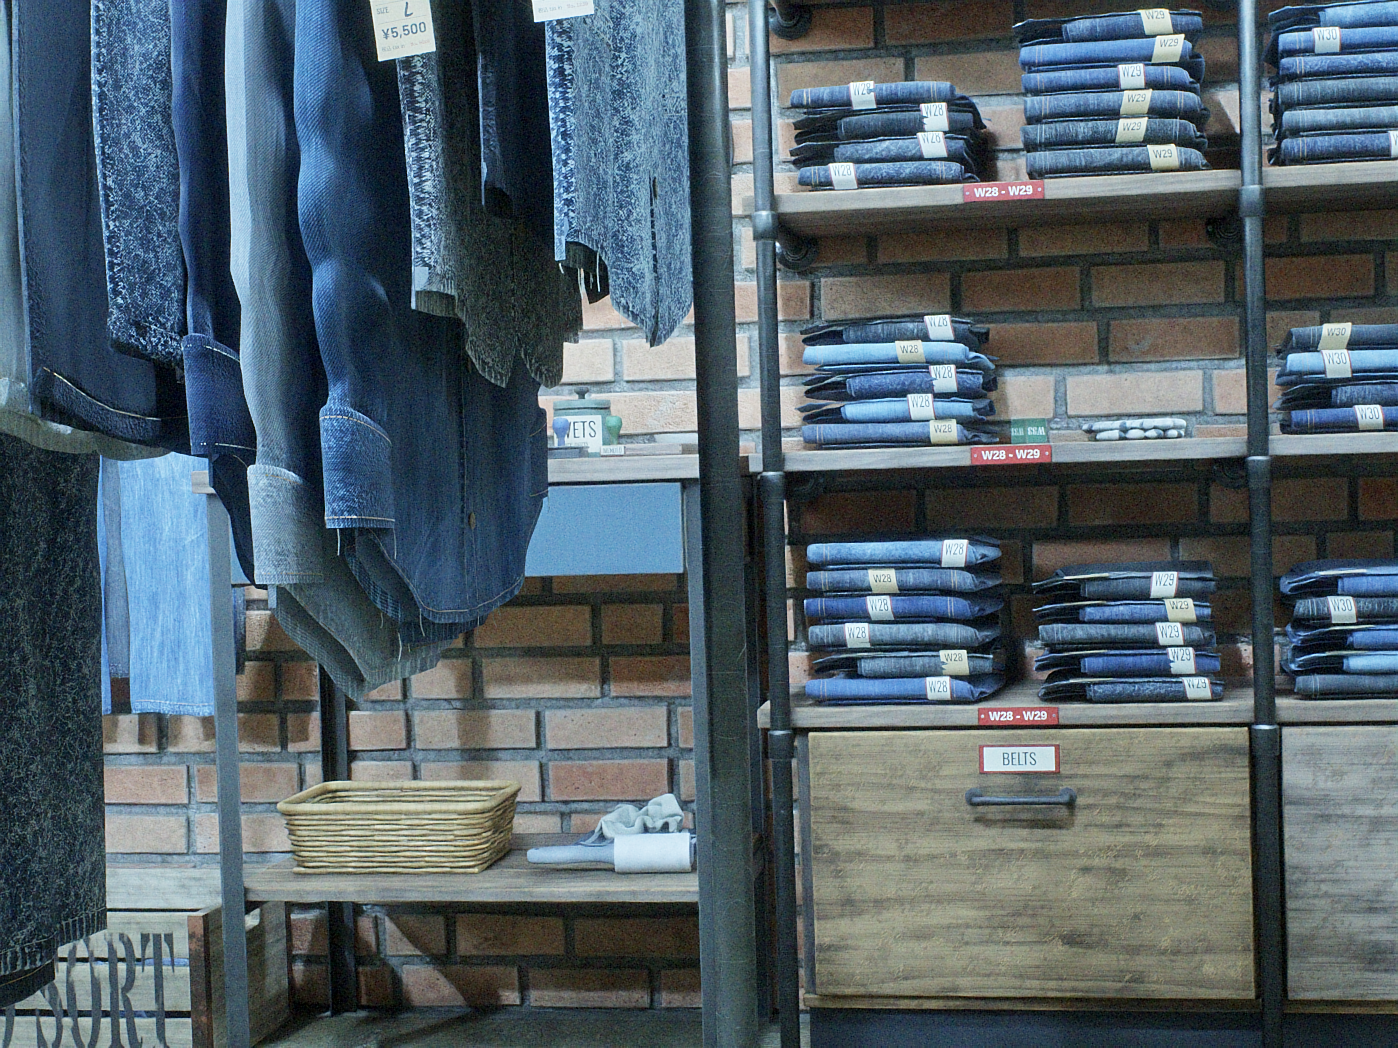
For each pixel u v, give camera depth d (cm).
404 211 126.8
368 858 287.2
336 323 114.9
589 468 268.1
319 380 123.9
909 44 306.0
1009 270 304.0
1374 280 295.8
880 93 273.4
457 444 136.8
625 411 314.2
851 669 279.3
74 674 157.3
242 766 326.0
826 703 278.7
